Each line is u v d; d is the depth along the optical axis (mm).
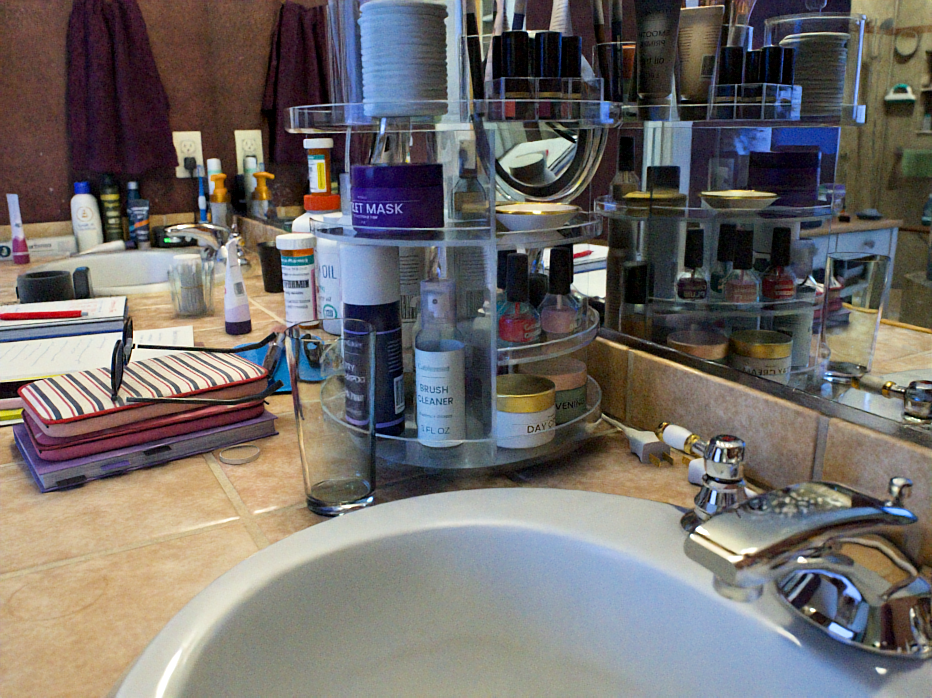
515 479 640
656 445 660
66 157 1911
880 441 516
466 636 538
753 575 344
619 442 708
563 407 677
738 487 495
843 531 365
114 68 1865
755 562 343
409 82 544
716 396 640
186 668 392
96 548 537
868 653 391
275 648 473
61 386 694
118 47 1811
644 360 711
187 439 686
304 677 488
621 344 744
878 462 519
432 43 543
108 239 1946
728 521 369
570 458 676
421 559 532
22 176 1874
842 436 541
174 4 1951
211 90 2041
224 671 427
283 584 479
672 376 682
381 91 547
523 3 711
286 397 843
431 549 533
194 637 414
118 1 1831
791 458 582
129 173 1990
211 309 1272
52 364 943
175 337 1087
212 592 454
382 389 640
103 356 975
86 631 446
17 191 1876
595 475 642
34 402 665
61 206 1930
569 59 604
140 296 1380
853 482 538
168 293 1401
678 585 466
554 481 632
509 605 536
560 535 520
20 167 1868
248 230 1895
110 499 610
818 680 389
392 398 646
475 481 634
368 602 520
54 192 1916
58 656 424
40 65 1840
